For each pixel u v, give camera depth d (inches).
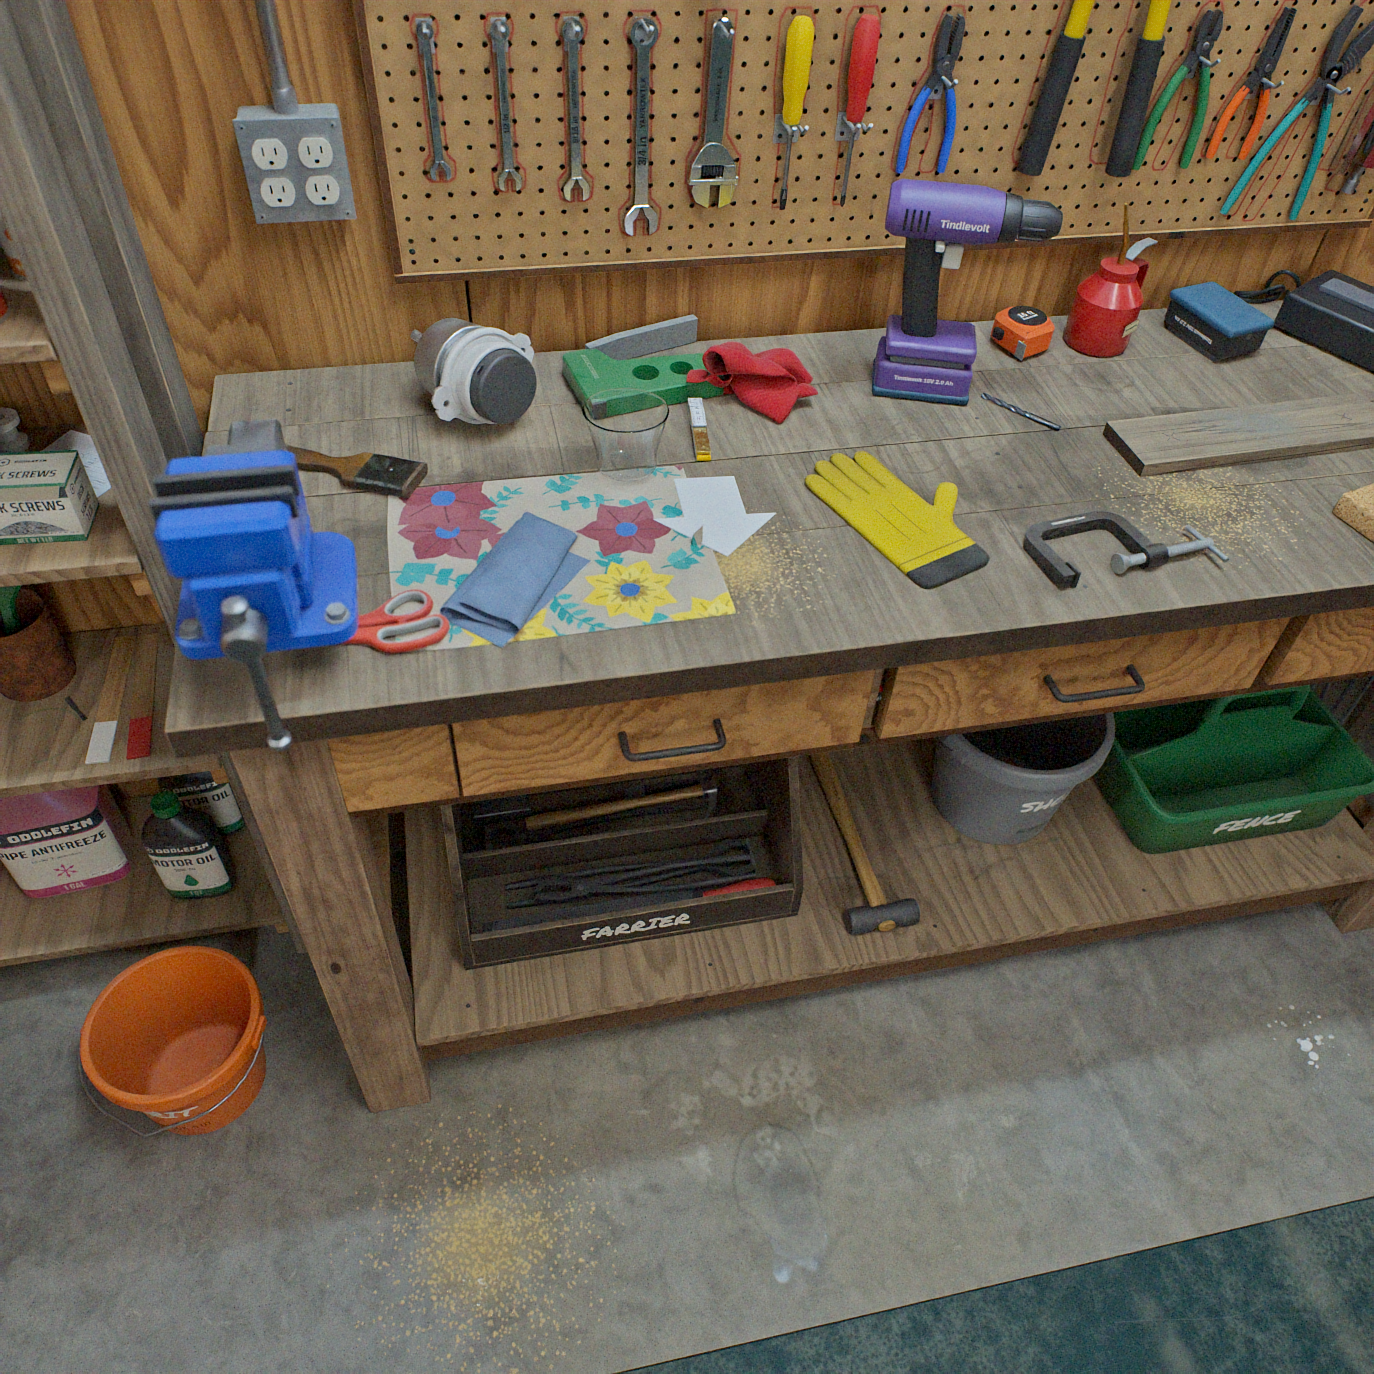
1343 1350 58.79
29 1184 61.56
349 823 45.86
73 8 42.67
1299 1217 63.36
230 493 33.60
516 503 47.81
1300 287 60.29
